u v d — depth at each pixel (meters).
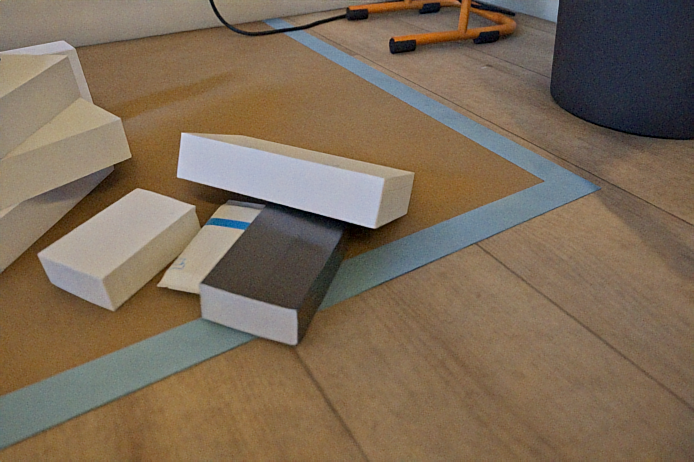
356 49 0.860
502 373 0.325
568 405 0.306
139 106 0.662
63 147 0.419
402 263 0.410
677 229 0.450
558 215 0.467
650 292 0.385
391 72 0.770
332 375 0.323
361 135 0.596
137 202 0.423
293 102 0.675
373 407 0.305
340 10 1.072
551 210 0.473
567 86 0.636
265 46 0.869
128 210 0.413
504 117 0.640
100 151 0.445
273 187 0.407
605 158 0.554
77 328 0.354
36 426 0.293
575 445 0.286
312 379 0.321
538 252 0.424
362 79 0.744
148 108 0.657
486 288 0.388
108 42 0.882
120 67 0.781
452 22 0.997
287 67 0.784
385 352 0.338
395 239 0.436
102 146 0.445
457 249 0.425
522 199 0.486
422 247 0.427
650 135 0.590
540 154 0.561
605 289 0.388
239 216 0.439
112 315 0.364
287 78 0.746
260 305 0.324
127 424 0.296
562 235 0.443
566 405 0.306
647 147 0.575
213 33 0.930
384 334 0.351
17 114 0.402
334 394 0.312
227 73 0.762
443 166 0.538
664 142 0.585
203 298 0.341
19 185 0.404
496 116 0.642
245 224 0.429
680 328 0.356
